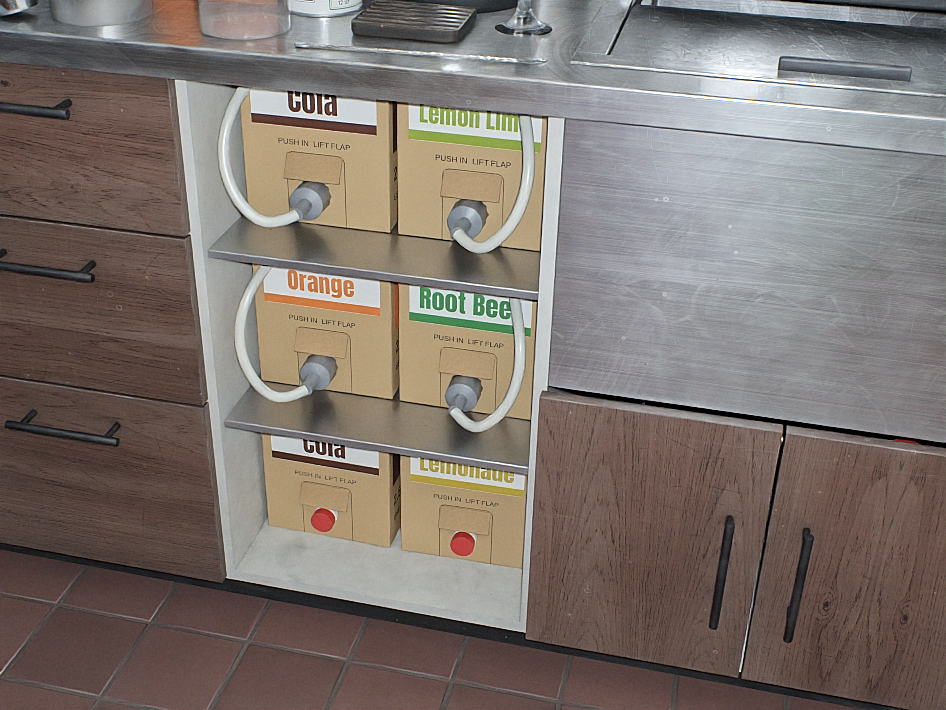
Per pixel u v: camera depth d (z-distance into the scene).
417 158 1.538
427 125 1.512
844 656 1.592
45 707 1.705
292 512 1.871
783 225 1.342
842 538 1.502
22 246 1.577
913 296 1.347
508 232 1.437
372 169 1.560
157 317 1.583
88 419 1.699
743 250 1.368
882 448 1.427
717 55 1.398
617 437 1.507
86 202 1.520
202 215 1.524
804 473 1.469
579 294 1.444
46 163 1.505
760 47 1.429
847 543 1.504
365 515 1.837
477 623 1.744
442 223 1.575
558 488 1.567
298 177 1.572
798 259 1.357
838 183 1.304
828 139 1.249
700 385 1.466
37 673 1.760
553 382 1.513
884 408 1.423
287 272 1.668
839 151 1.287
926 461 1.422
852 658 1.591
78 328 1.623
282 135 1.567
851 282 1.356
